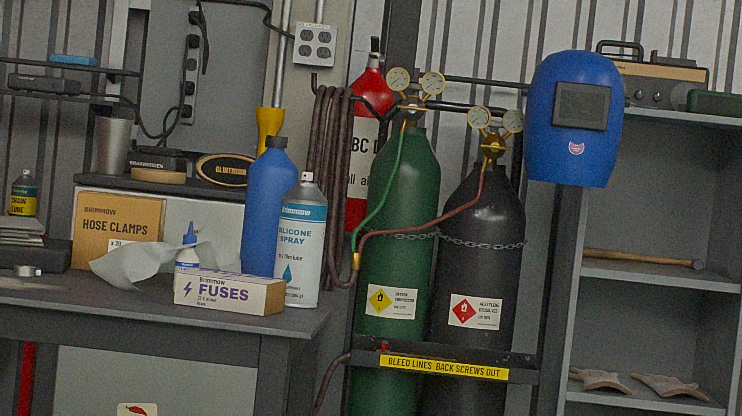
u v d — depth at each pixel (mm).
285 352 1900
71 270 2263
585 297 3951
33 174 4088
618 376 3844
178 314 1900
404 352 3551
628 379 3811
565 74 3253
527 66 4054
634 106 3616
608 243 3942
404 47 3958
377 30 4040
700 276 3604
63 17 4087
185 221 3266
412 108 3458
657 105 3751
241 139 3942
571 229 3613
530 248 4055
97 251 2280
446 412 3580
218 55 3933
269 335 1901
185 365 3281
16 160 4088
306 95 3784
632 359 3955
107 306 1902
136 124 4079
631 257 3860
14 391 4120
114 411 3291
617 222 3938
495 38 4034
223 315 1937
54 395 3295
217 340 1910
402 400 3607
